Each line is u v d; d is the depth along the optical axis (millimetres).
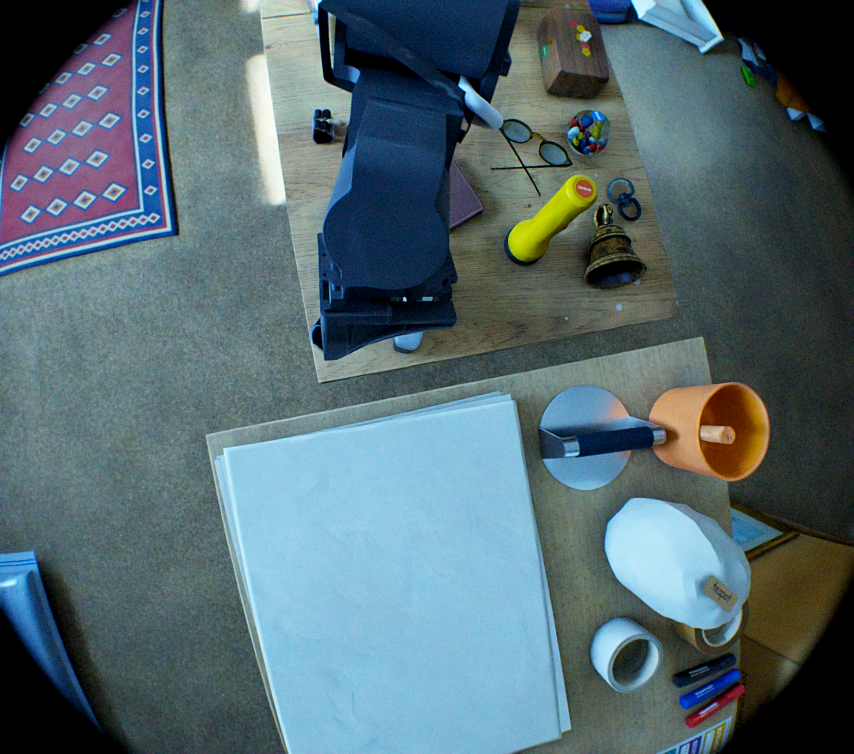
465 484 533
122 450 1186
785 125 1641
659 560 461
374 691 502
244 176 1278
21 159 1158
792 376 1554
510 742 524
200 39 1274
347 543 508
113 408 1188
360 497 513
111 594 1156
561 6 671
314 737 488
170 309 1227
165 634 1174
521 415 577
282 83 591
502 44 175
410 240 182
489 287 622
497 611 531
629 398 603
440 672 516
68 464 1158
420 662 513
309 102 596
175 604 1185
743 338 1521
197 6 1276
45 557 1129
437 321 304
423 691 511
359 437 516
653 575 463
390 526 516
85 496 1161
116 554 1166
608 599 584
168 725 1153
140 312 1213
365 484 514
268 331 1267
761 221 1569
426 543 522
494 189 631
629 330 1445
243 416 1245
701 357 626
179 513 1202
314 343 373
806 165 1645
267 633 488
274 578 493
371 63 192
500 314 622
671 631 598
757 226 1564
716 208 1534
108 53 1216
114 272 1206
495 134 636
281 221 1289
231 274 1259
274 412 1258
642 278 661
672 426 547
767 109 1627
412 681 510
